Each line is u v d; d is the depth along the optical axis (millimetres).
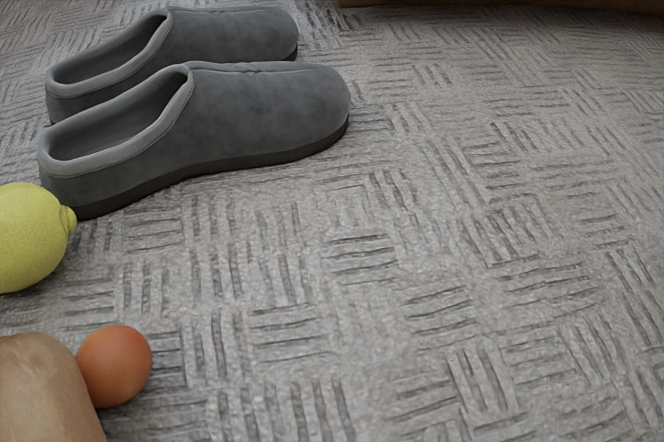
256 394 312
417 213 421
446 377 324
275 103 426
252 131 425
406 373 326
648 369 325
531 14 703
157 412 299
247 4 678
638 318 355
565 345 340
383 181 444
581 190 448
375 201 428
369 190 436
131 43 514
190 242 392
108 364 275
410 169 456
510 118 516
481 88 551
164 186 426
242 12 531
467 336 345
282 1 686
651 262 392
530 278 379
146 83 423
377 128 494
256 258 384
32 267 324
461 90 546
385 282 374
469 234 407
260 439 293
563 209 430
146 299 355
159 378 315
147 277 368
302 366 327
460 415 306
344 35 620
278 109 427
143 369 288
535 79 573
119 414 296
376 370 327
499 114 520
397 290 369
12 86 547
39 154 372
